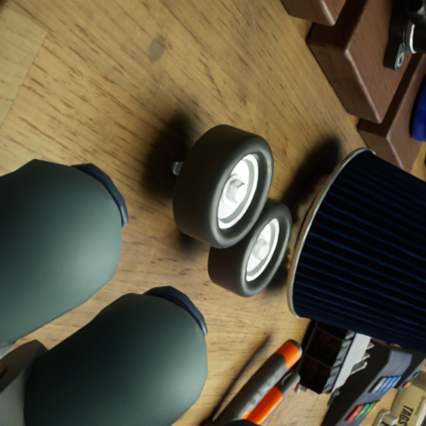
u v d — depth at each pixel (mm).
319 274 455
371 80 444
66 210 86
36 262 84
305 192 488
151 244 339
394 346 1004
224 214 315
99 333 103
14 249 84
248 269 366
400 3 426
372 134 538
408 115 558
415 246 424
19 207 85
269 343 563
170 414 103
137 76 278
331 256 452
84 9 237
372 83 448
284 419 707
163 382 100
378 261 430
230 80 344
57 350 107
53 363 105
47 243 84
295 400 715
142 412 101
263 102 386
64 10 230
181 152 330
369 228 441
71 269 86
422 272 426
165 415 103
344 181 454
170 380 101
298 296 470
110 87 266
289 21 375
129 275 332
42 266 85
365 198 444
